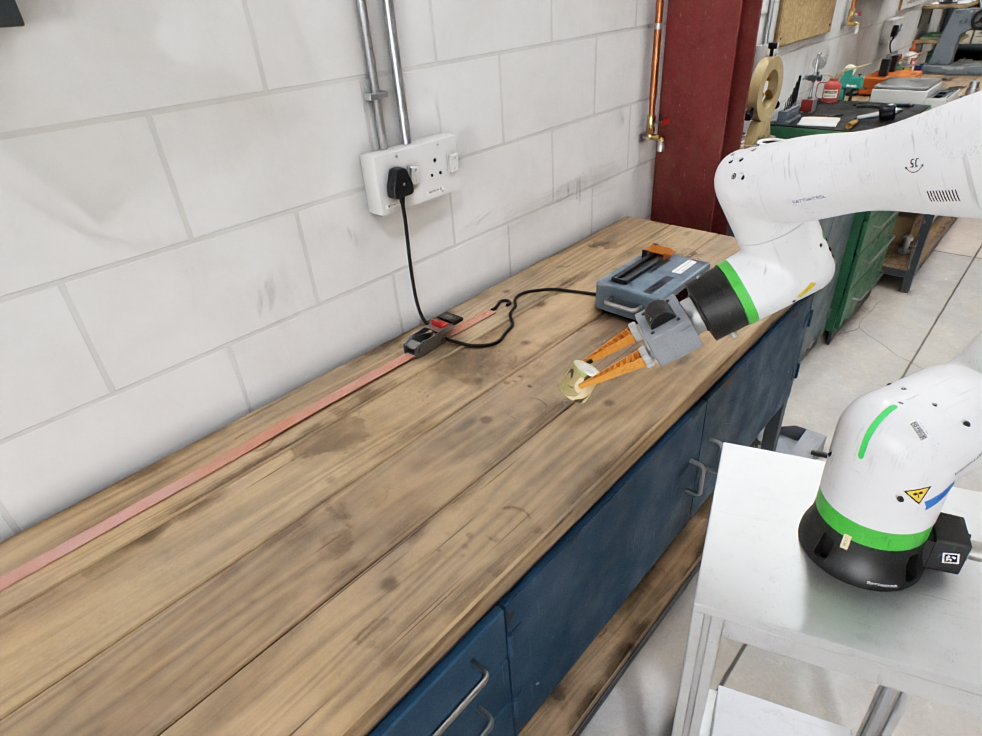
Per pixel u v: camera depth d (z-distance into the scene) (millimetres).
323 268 1261
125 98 913
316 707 712
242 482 1043
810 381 2718
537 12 1489
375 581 856
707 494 1558
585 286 1626
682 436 1267
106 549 932
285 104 1094
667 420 1150
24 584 885
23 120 835
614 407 1169
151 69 926
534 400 1201
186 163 1003
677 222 2190
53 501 1016
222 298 1120
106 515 993
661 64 1978
